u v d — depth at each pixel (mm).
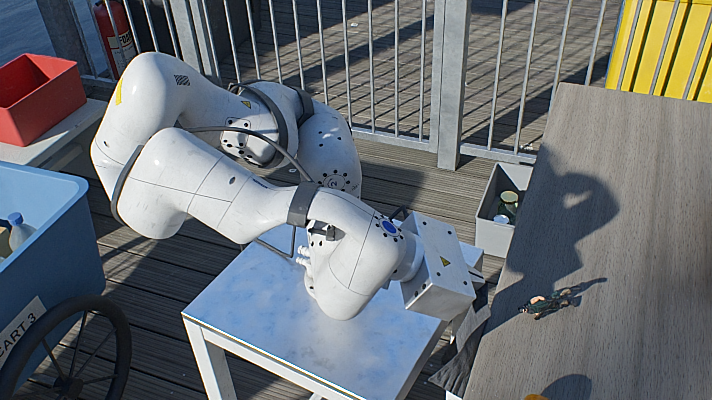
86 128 2644
